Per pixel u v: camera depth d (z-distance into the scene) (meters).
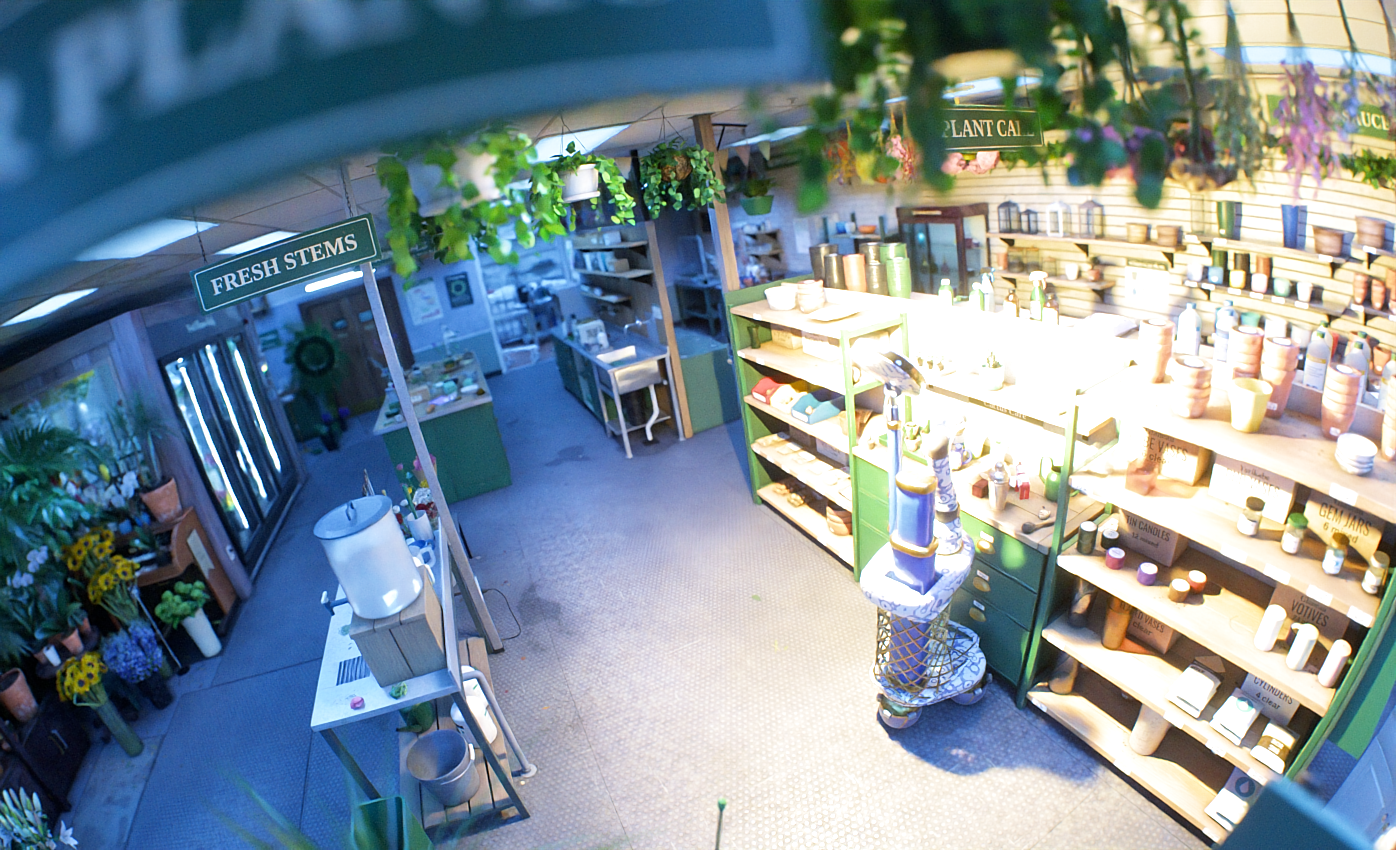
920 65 0.469
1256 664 1.028
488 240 1.530
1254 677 1.173
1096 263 3.493
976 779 1.849
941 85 0.517
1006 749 1.926
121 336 3.295
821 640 2.838
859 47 0.684
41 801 1.713
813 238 7.130
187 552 3.510
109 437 3.312
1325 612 0.920
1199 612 1.298
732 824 1.958
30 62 0.155
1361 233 1.502
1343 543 0.799
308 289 8.296
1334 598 0.778
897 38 0.470
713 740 2.385
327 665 1.986
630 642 3.125
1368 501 0.681
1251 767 0.992
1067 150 0.717
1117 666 1.607
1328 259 1.751
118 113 0.189
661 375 5.844
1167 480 1.473
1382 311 1.471
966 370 2.365
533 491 5.224
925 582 1.890
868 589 2.015
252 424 5.318
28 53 0.152
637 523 4.357
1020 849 1.503
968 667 2.117
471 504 5.198
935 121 0.535
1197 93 2.374
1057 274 3.967
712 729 2.446
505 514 4.890
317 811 2.173
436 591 2.395
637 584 3.633
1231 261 2.566
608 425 5.991
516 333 12.205
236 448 4.655
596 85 0.272
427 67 0.242
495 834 2.050
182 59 0.195
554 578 3.858
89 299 3.071
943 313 2.566
